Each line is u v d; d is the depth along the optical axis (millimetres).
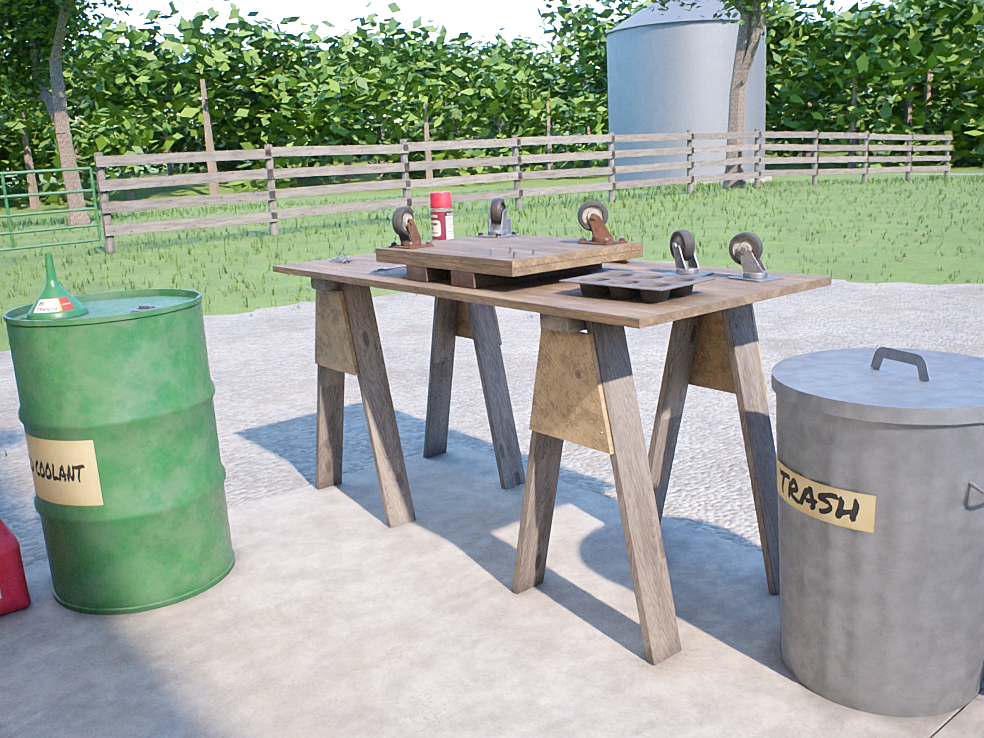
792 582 1734
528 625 2040
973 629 1599
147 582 2176
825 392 1586
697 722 1660
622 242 2193
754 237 1997
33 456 2147
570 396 1883
